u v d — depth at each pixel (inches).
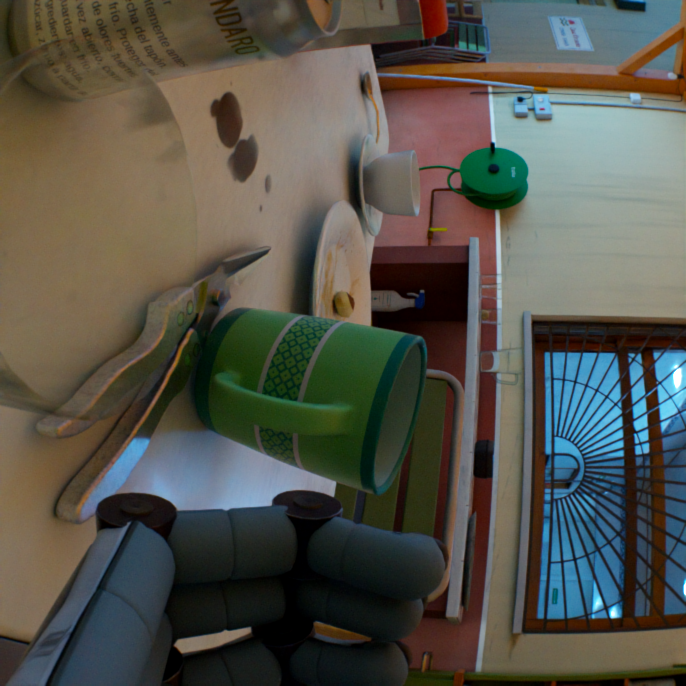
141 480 10.62
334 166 23.45
